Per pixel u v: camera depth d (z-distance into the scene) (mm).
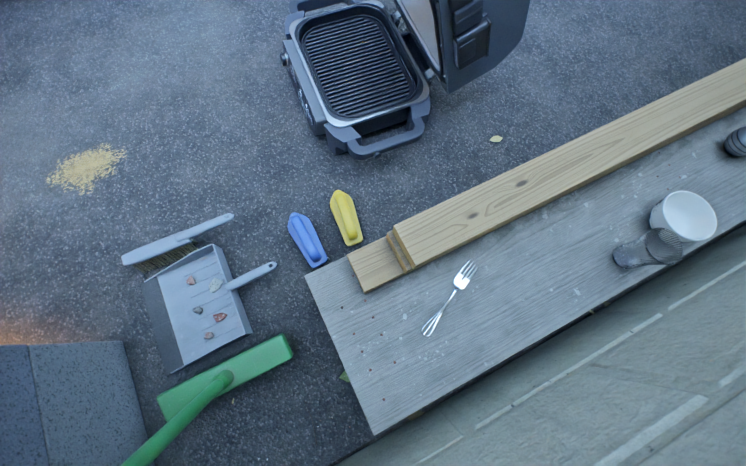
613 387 419
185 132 901
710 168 750
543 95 981
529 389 543
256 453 677
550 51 1033
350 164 887
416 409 579
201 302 758
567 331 738
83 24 1007
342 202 760
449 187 876
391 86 856
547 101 974
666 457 275
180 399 601
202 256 789
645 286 774
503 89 981
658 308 604
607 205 713
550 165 608
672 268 805
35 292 758
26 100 915
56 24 1002
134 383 708
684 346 432
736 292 508
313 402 709
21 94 920
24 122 893
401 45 868
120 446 604
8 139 876
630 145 627
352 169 883
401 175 882
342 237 822
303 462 674
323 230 826
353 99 842
